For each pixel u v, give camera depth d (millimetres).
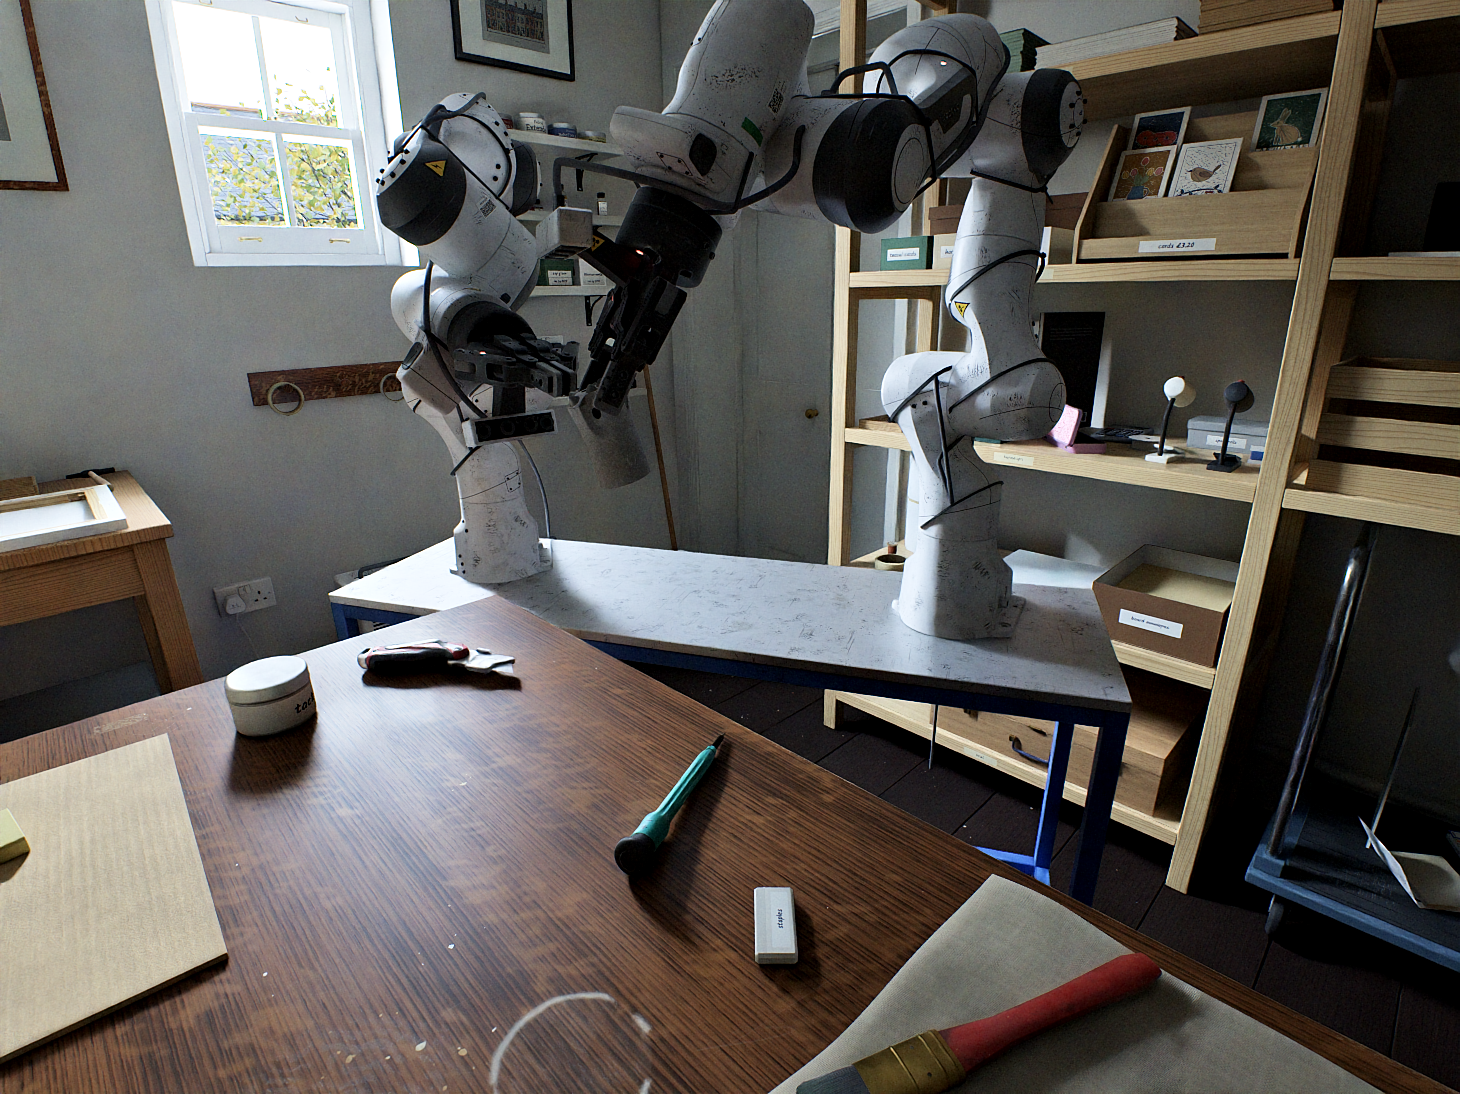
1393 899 1299
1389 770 1482
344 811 509
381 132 2172
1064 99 785
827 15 2113
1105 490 1905
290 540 2137
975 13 1837
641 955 392
